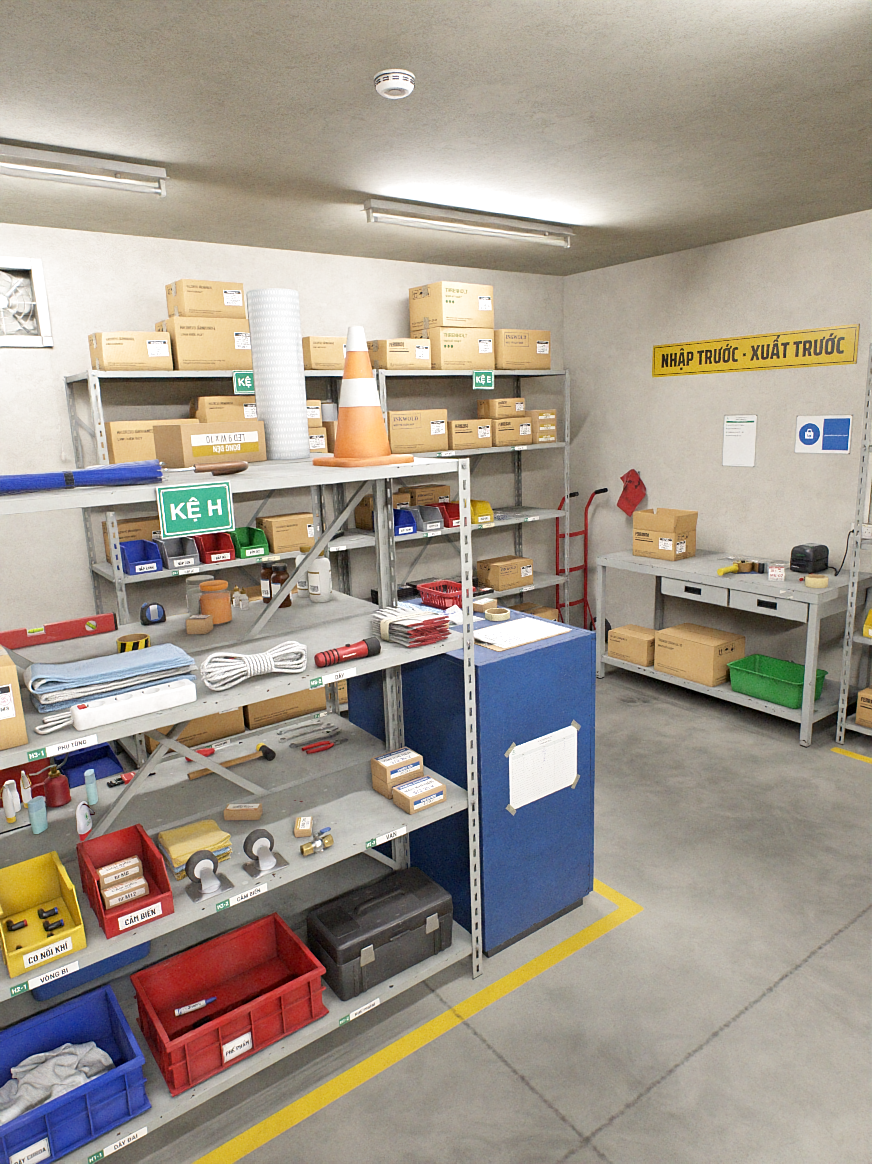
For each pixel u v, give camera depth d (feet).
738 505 15.352
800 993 7.515
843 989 7.545
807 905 8.807
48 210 10.819
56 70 6.535
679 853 9.910
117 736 5.347
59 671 5.867
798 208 12.338
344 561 15.549
